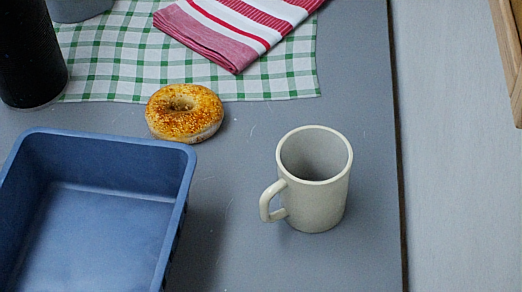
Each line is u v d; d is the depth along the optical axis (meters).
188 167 0.780
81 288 0.783
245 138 0.914
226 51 0.980
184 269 0.800
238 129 0.923
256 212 0.844
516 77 0.321
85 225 0.835
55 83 0.950
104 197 0.859
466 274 0.495
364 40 1.018
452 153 0.568
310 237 0.820
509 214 0.390
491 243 0.428
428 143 0.694
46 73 0.927
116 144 0.811
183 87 0.926
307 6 1.041
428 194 0.683
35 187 0.844
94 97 0.967
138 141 0.805
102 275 0.793
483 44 0.465
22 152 0.814
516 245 0.372
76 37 1.046
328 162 0.831
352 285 0.779
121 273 0.794
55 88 0.954
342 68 0.984
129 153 0.817
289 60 0.996
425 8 0.730
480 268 0.453
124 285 0.784
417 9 0.791
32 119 0.949
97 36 1.045
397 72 0.985
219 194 0.862
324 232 0.823
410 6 0.853
